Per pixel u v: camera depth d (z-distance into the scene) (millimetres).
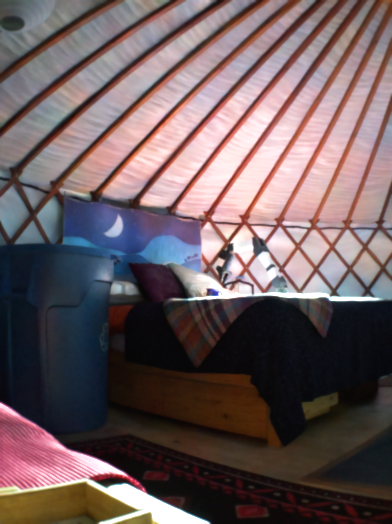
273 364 1681
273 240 4693
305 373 1746
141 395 2330
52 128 2787
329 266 4767
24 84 2276
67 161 3166
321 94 3271
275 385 1657
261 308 1760
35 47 2059
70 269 1879
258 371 1650
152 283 2992
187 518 320
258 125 3493
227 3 2313
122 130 3101
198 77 2888
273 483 1205
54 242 3331
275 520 941
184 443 1738
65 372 1831
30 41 1995
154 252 3872
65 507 230
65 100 2599
